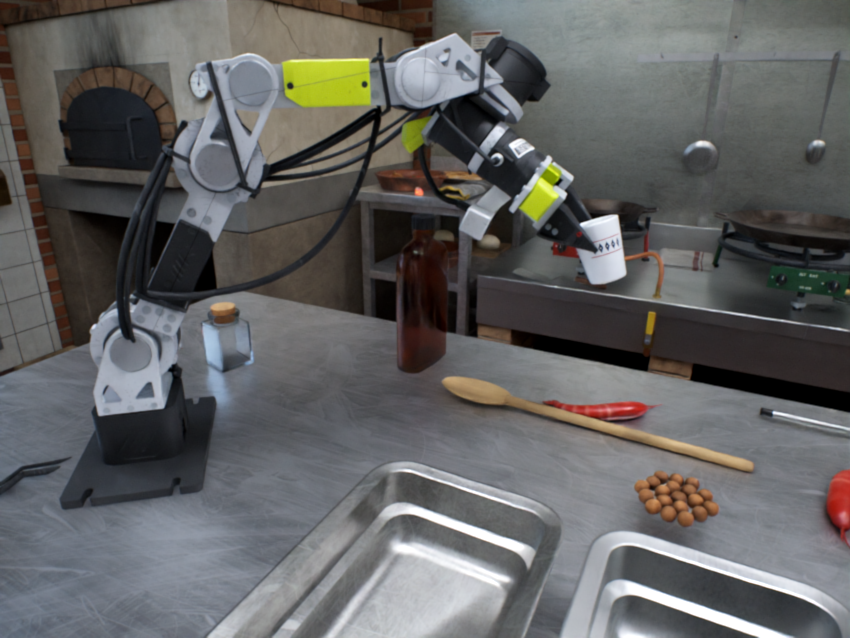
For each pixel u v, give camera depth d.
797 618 0.347
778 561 0.452
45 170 2.455
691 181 2.356
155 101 1.974
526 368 0.792
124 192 2.237
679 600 0.381
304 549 0.382
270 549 0.468
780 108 2.126
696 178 2.343
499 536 0.440
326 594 0.391
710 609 0.373
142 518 0.502
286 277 2.202
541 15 2.428
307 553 0.379
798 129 2.120
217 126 0.487
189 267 0.519
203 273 3.225
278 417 0.668
